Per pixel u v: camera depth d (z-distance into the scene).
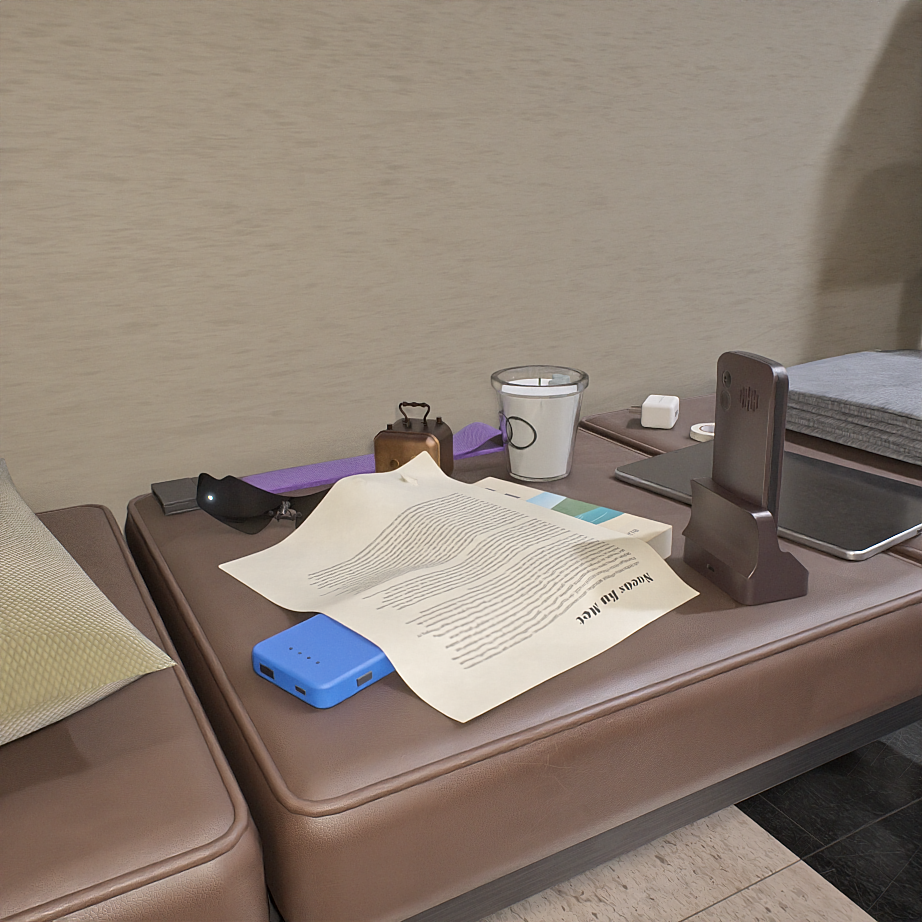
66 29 0.722
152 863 0.384
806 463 0.825
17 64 0.713
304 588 0.617
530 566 0.594
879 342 1.310
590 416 1.044
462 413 1.000
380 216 0.890
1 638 0.405
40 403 0.788
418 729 0.461
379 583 0.588
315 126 0.836
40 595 0.432
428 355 0.959
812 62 1.103
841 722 0.594
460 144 0.910
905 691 0.618
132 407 0.826
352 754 0.442
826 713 0.578
